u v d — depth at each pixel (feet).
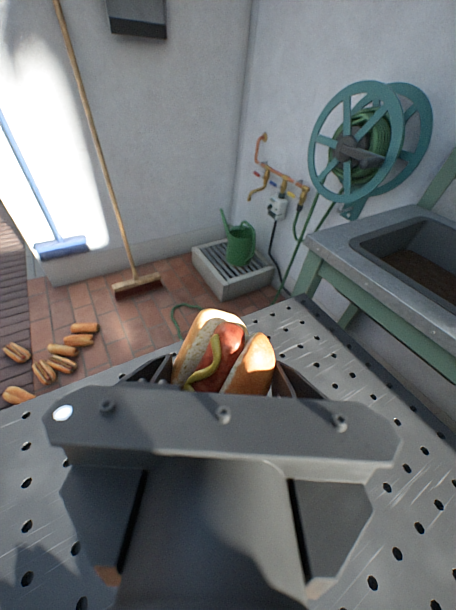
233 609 0.172
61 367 3.943
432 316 1.470
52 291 5.275
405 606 0.925
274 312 1.933
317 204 4.080
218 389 0.463
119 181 4.635
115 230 5.223
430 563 1.011
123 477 0.293
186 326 4.878
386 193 3.129
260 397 0.278
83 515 0.260
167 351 1.617
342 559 0.242
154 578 0.198
